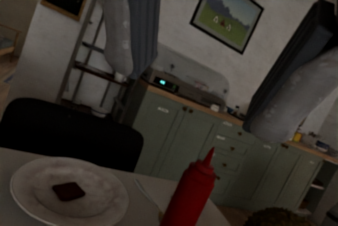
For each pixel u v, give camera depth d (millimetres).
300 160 2614
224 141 2117
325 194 3121
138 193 559
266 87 60
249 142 2229
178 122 1863
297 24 2699
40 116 670
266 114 62
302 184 2783
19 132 649
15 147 649
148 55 78
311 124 3338
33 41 1781
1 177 418
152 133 1813
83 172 522
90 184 501
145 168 1884
